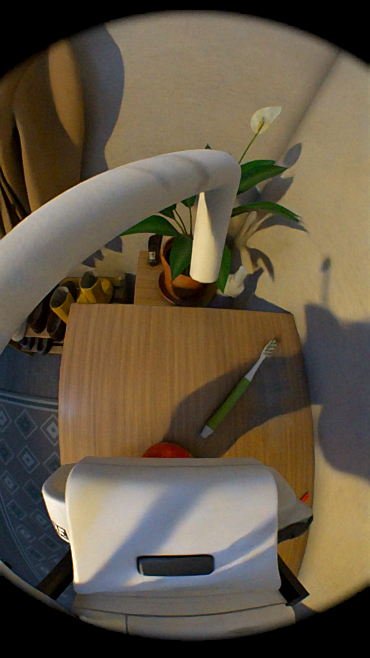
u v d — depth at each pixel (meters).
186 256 0.269
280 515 0.076
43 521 0.466
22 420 0.719
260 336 0.319
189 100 0.211
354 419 0.196
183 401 0.249
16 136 0.123
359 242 0.198
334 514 0.154
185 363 0.271
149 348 0.267
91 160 0.316
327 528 0.147
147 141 0.302
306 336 0.324
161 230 0.326
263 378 0.289
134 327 0.273
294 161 0.295
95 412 0.215
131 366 0.251
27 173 0.192
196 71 0.138
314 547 0.140
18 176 0.194
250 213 0.521
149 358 0.261
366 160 0.131
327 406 0.255
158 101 0.207
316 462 0.245
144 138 0.293
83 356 0.239
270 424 0.261
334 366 0.254
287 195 0.346
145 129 0.271
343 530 0.114
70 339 0.242
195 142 0.316
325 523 0.158
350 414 0.206
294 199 0.327
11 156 0.141
